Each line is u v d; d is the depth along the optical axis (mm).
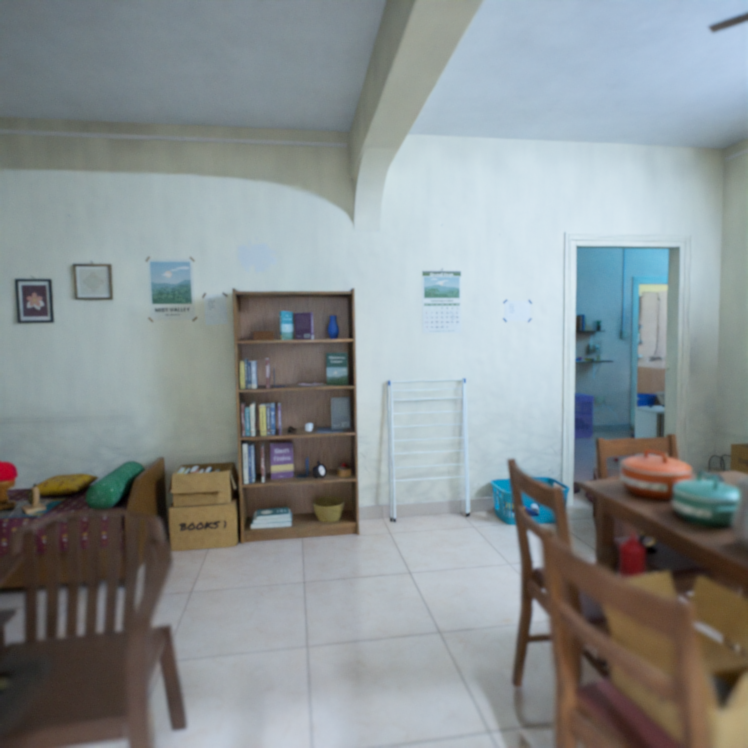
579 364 6981
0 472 2872
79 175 3412
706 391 4242
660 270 7070
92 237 3450
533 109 3344
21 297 3401
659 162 4039
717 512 1597
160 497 3475
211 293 3592
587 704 1269
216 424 3658
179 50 2593
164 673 1741
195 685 2045
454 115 3416
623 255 6971
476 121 3518
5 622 1775
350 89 3032
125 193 3463
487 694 1966
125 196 3464
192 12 2292
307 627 2440
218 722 1846
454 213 3817
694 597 1362
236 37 2489
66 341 3469
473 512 3977
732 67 2851
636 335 7081
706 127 3688
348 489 3817
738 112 3442
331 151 3650
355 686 2023
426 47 2012
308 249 3672
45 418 3482
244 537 3463
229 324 3624
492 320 3918
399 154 3725
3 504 2904
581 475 4956
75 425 3514
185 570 3062
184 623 2492
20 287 3396
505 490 3989
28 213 3381
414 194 3762
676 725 1129
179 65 2735
